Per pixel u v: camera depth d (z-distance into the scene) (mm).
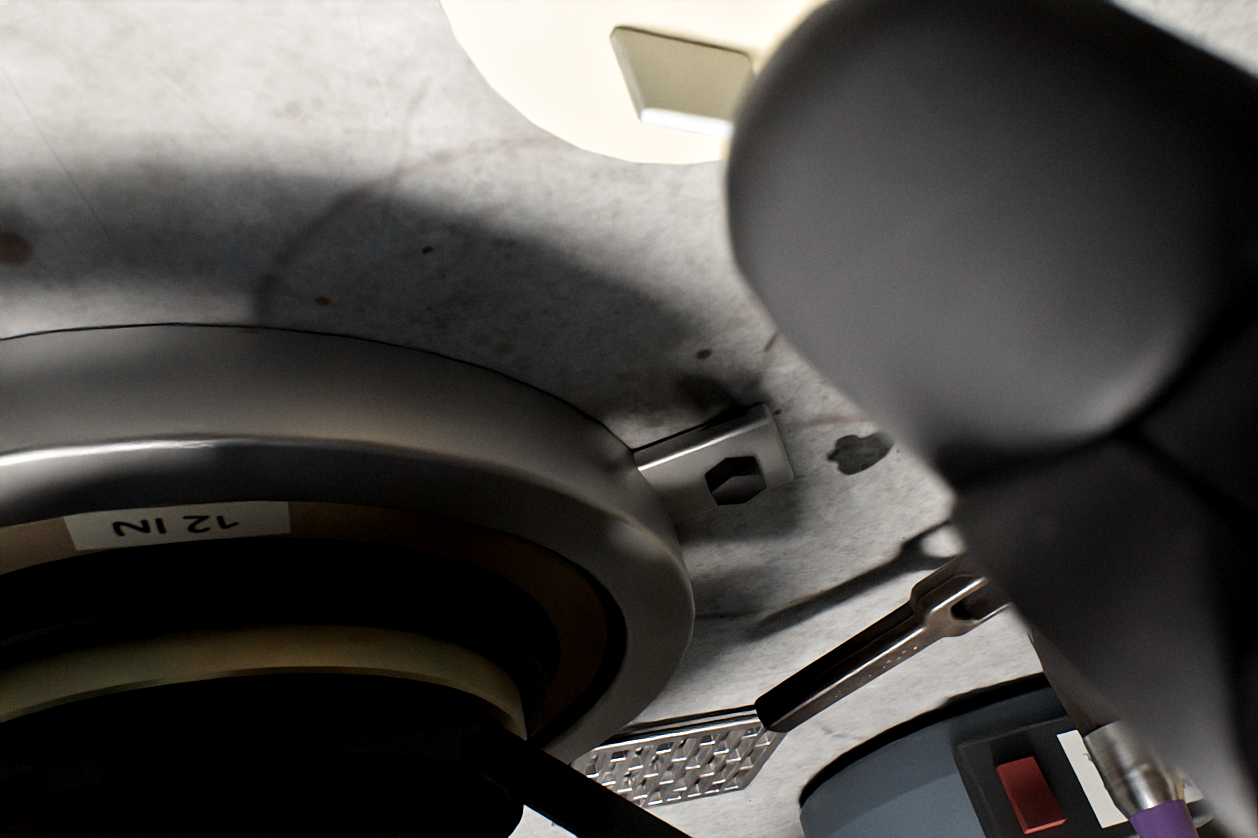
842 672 311
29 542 175
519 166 162
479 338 192
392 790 217
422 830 246
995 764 430
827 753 485
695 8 142
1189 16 168
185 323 172
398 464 175
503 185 164
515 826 252
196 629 188
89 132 140
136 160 145
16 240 149
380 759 201
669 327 203
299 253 166
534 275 182
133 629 184
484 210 167
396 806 224
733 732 412
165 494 167
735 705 399
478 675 222
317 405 170
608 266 184
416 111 150
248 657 188
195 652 185
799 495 273
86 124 139
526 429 196
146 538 181
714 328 206
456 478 183
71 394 159
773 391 230
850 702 429
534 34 139
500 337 193
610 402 218
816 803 505
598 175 167
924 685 434
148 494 166
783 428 243
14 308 161
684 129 134
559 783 208
